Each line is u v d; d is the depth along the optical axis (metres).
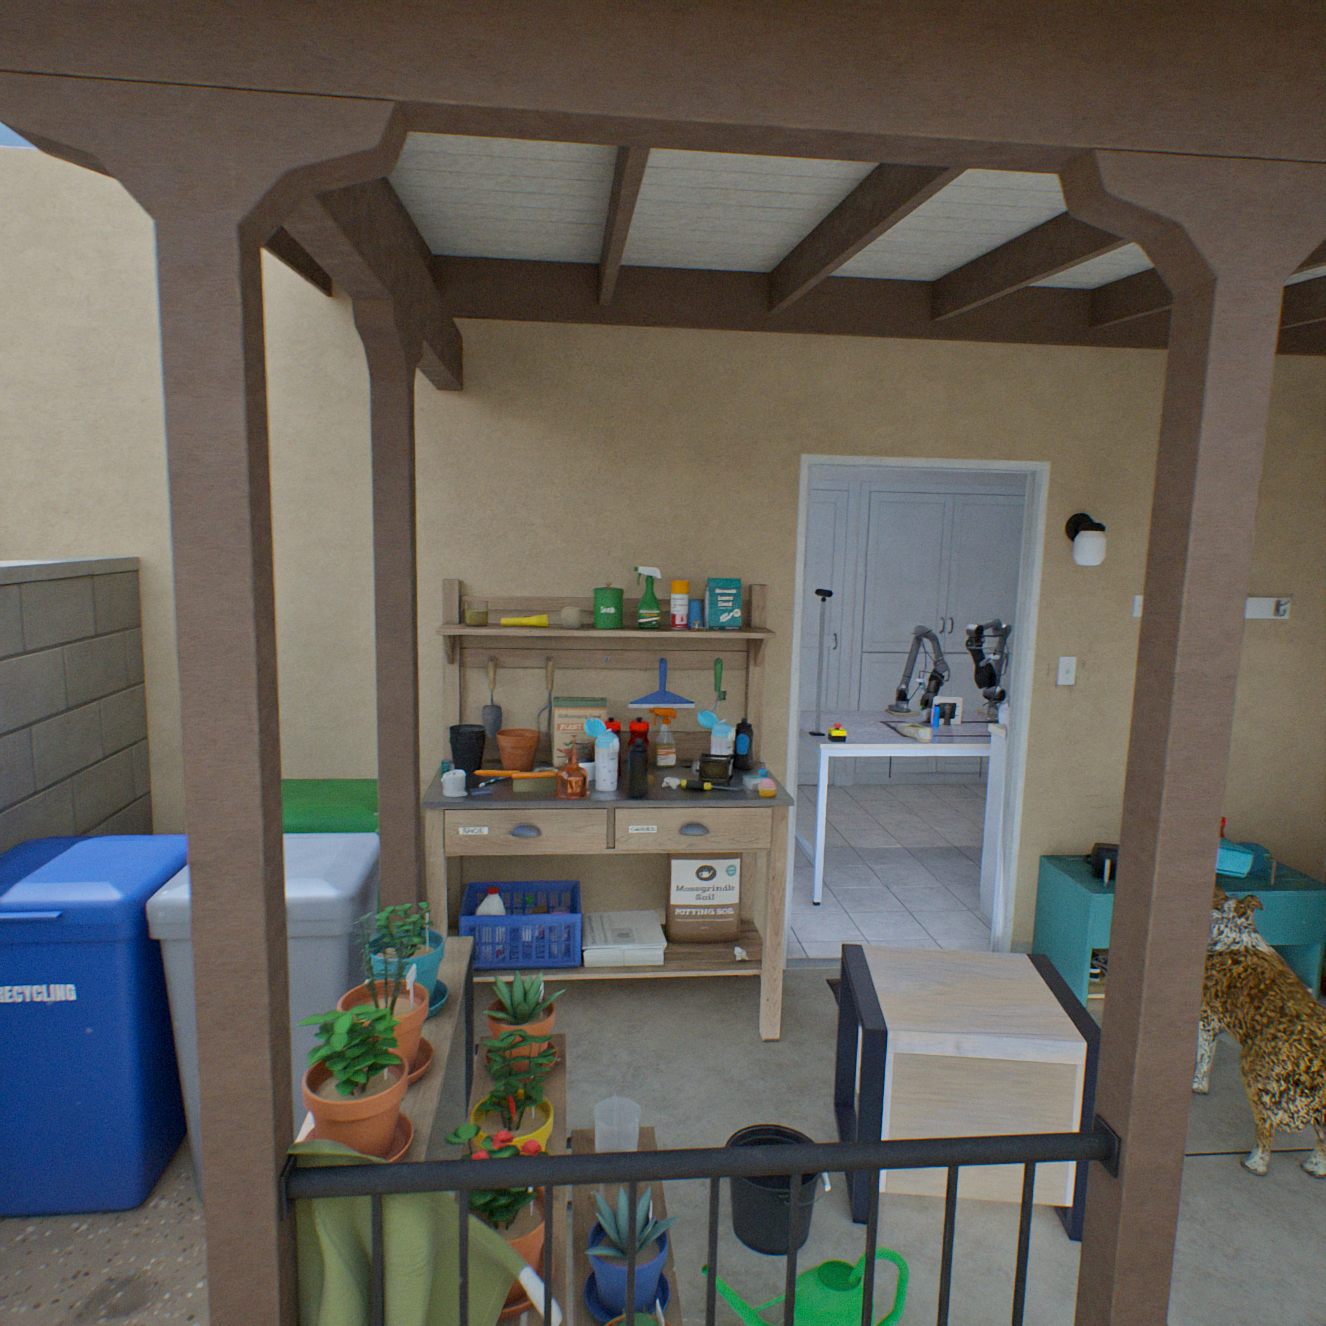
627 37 1.067
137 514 3.330
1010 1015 2.440
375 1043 1.442
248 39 1.029
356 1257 1.334
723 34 1.077
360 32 1.039
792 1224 1.355
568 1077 3.051
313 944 2.295
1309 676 3.883
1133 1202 1.362
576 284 3.328
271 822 1.193
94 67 1.018
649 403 3.453
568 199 2.570
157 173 1.039
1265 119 1.154
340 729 3.512
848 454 3.555
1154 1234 1.374
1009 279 2.862
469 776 3.326
